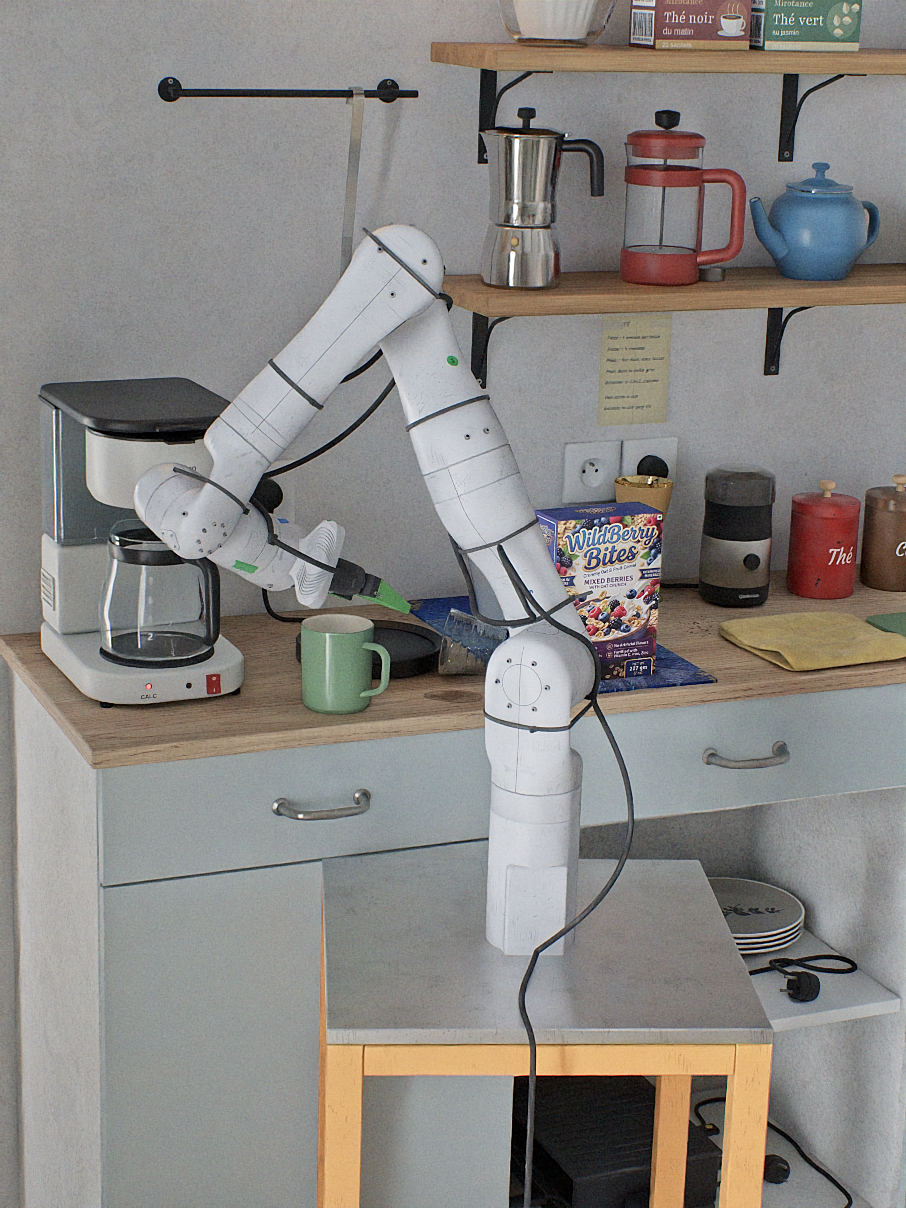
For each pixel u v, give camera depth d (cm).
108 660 267.8
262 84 286.7
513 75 299.1
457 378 234.4
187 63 282.4
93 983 263.8
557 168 288.7
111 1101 263.8
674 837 337.0
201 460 260.5
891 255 328.0
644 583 277.9
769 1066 225.1
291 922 266.8
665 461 321.2
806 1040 332.5
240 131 287.1
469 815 272.3
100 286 285.3
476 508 231.2
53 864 277.9
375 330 228.5
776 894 331.5
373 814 267.4
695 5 291.3
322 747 262.6
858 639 294.3
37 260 281.5
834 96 317.9
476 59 280.8
